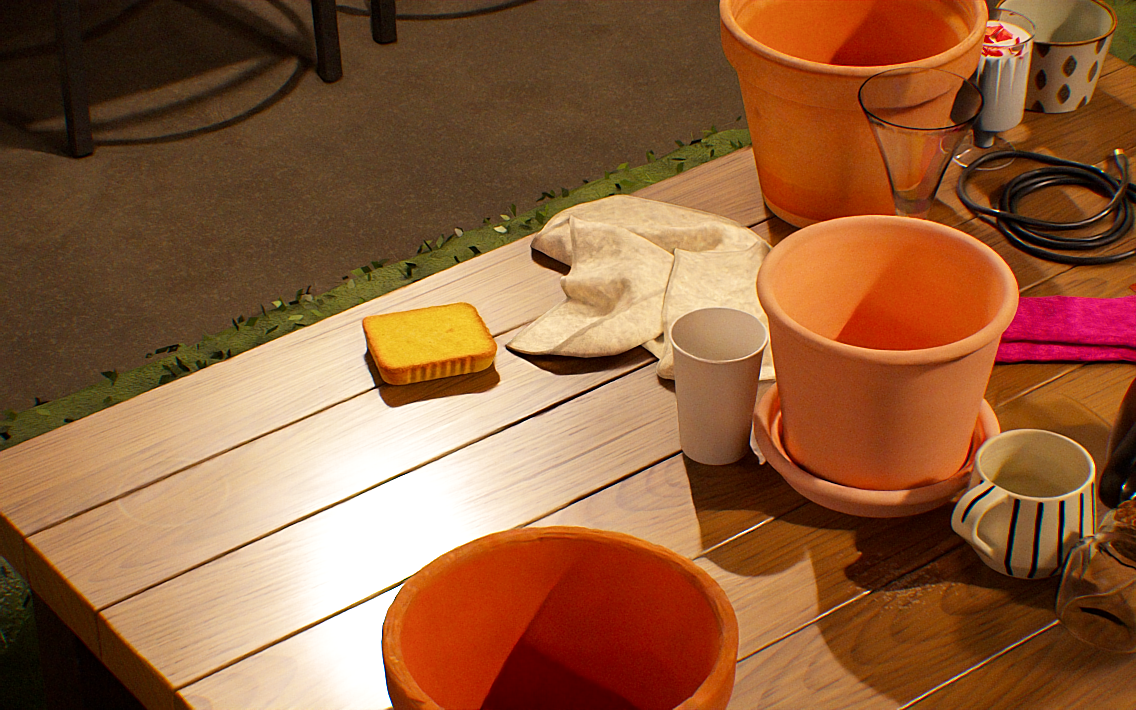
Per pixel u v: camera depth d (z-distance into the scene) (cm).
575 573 171.0
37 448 206.5
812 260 203.0
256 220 425.3
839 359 191.6
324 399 211.4
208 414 209.9
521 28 474.1
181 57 466.0
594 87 457.9
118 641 189.9
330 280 412.0
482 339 214.7
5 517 200.0
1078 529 191.8
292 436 207.7
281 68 463.0
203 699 184.4
